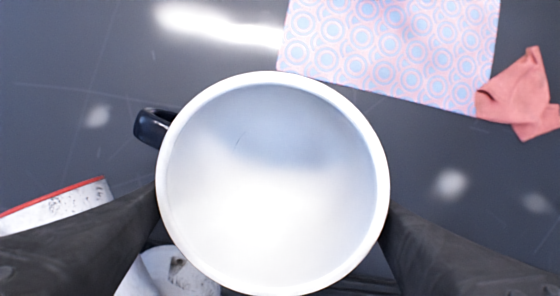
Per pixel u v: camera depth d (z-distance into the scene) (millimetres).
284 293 102
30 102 425
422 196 477
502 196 489
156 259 382
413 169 473
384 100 463
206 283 389
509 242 496
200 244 112
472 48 464
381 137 466
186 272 376
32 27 417
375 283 454
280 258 123
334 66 451
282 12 444
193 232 113
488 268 64
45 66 423
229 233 130
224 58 442
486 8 462
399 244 89
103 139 437
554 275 60
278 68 445
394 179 472
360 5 448
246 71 446
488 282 59
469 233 488
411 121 468
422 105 468
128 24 429
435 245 76
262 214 147
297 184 151
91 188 248
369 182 107
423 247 77
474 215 487
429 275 71
